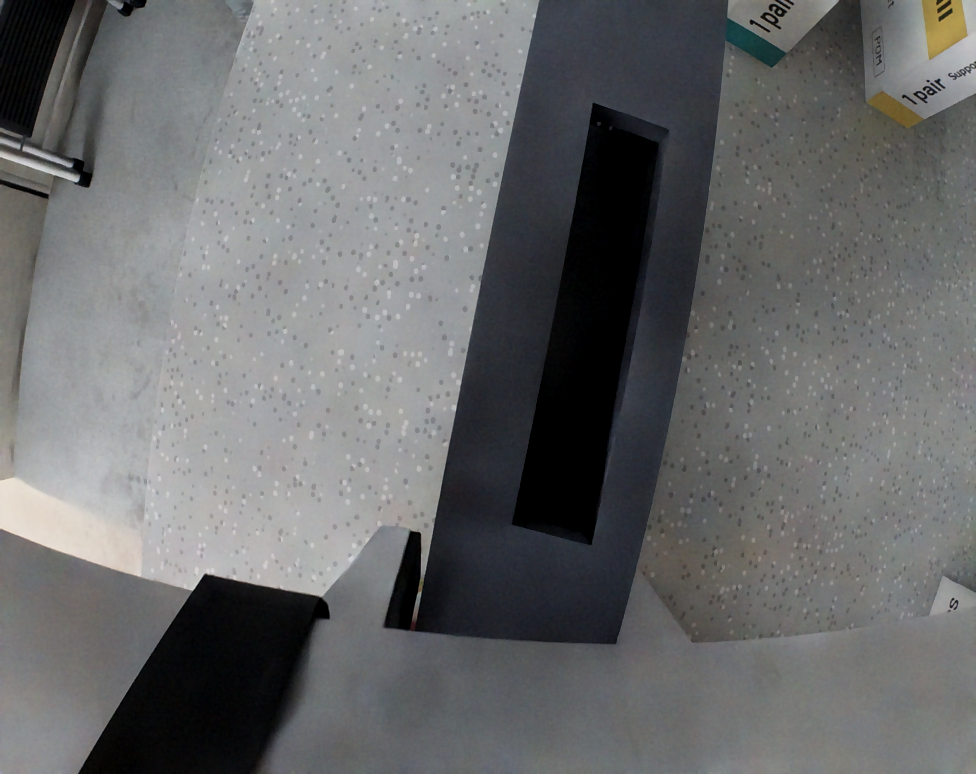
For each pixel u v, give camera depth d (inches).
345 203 7.73
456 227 7.73
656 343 2.91
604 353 3.31
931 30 5.34
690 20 2.81
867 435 7.78
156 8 42.57
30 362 44.69
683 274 2.89
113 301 44.20
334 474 7.94
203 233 7.78
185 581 8.08
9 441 44.12
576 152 2.87
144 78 43.00
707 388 7.79
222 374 7.89
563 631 3.01
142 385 44.56
